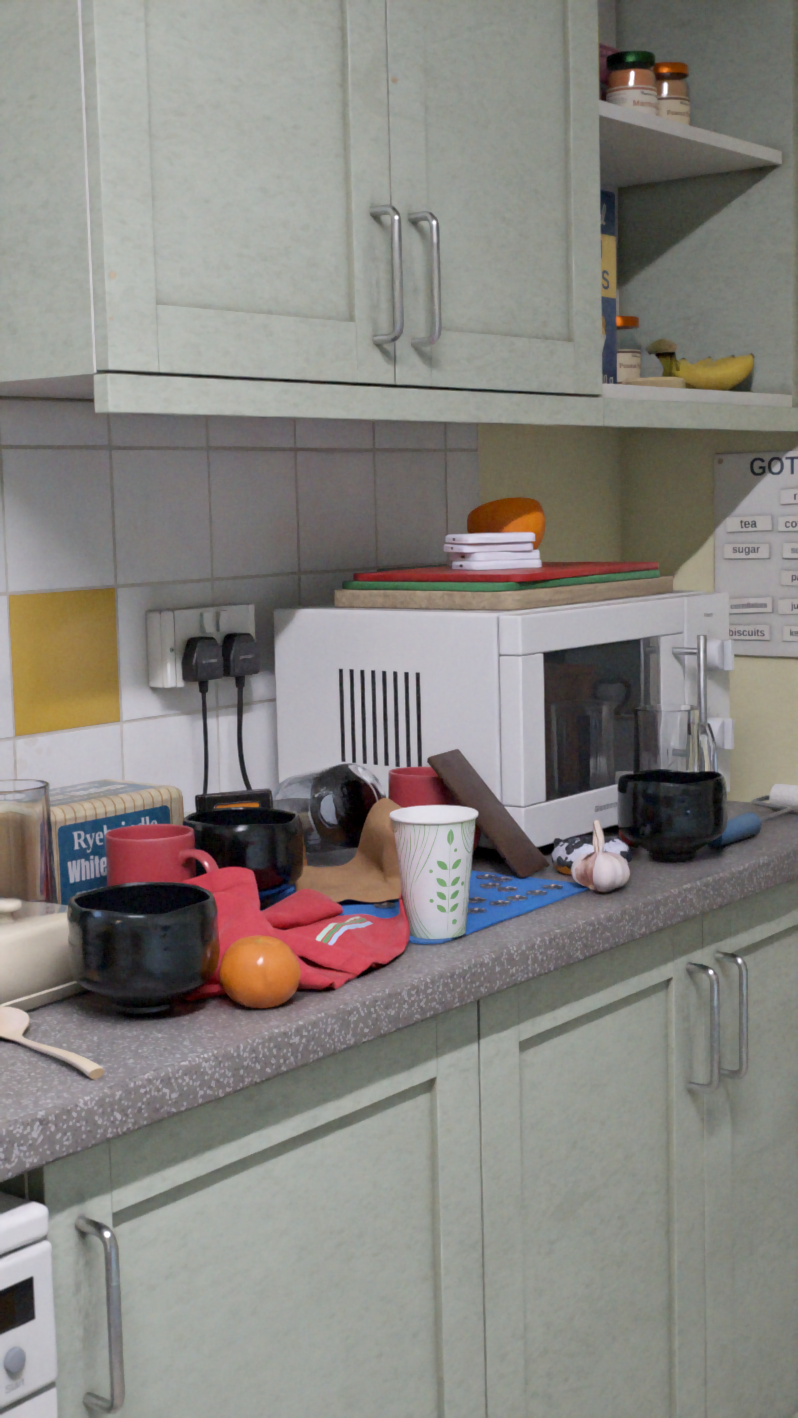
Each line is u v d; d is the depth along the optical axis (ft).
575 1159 5.884
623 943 5.840
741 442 8.958
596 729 6.907
